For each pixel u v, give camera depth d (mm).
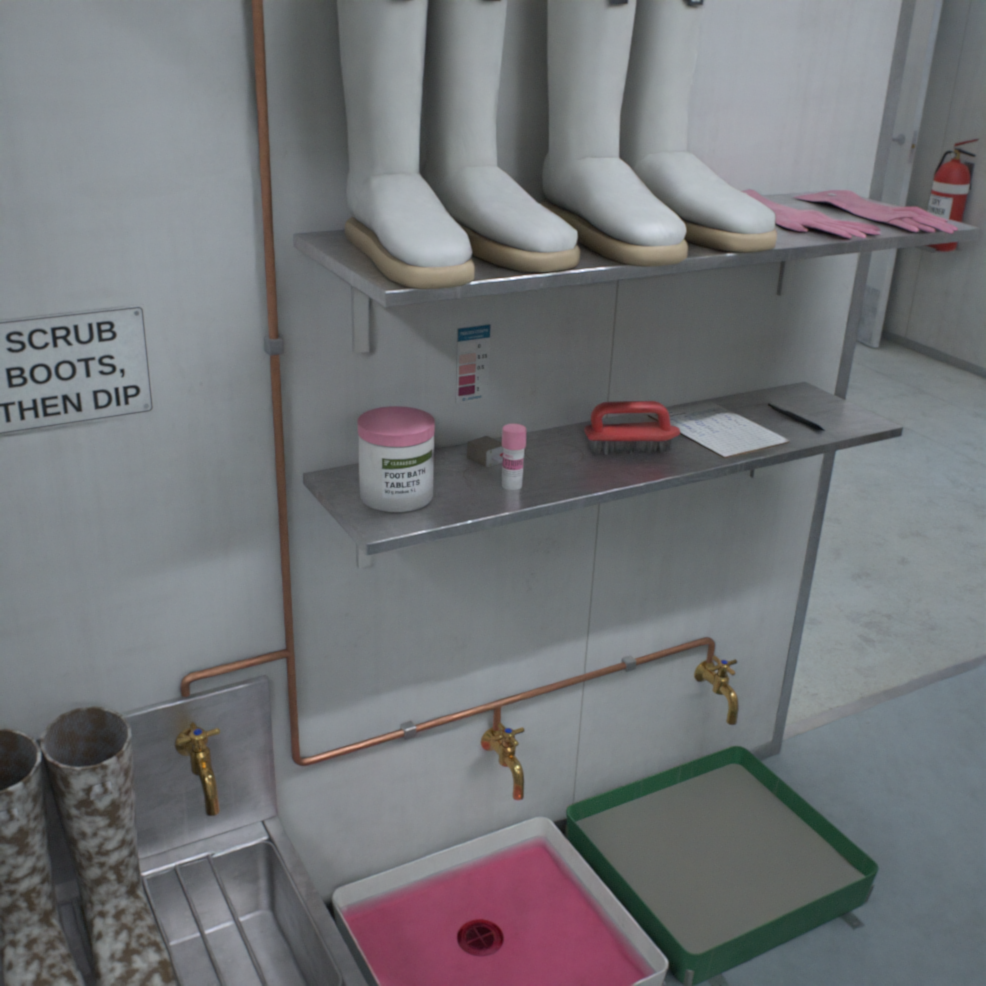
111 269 1502
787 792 2462
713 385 2124
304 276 1640
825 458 2360
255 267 1598
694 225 1618
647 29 1615
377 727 2060
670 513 2206
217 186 1526
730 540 2324
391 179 1454
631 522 2164
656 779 2485
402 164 1466
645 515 2175
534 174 1756
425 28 1439
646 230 1484
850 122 2028
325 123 1563
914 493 4092
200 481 1691
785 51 1894
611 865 2226
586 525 2110
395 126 1446
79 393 1544
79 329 1509
